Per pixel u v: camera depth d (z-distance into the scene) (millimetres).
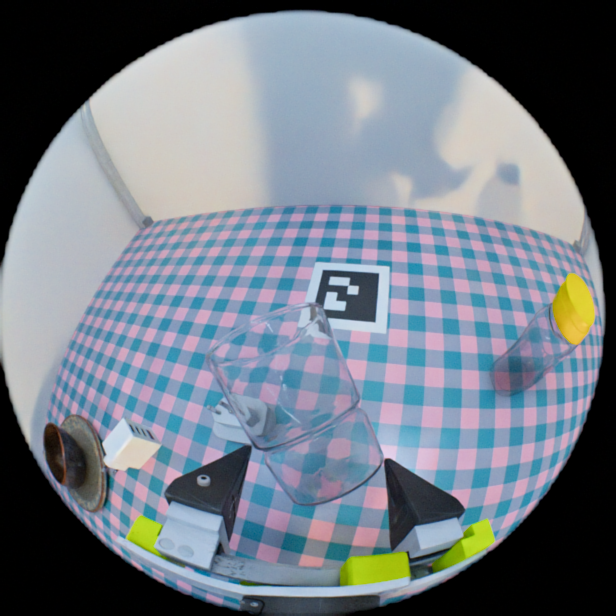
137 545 55
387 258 318
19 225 185
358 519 169
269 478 204
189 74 225
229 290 338
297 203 415
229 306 323
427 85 195
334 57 196
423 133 259
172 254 417
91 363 320
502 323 236
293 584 54
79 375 312
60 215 299
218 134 322
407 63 175
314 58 202
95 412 269
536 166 207
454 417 200
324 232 367
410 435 202
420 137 265
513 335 225
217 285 348
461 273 284
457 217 341
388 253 322
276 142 324
